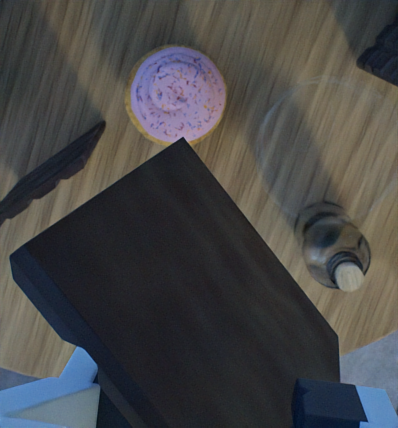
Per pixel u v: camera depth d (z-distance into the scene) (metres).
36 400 0.108
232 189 0.539
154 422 0.105
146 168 0.170
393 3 0.508
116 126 0.526
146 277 0.131
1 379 1.389
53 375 0.573
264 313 0.176
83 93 0.520
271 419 0.138
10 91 0.518
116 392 0.106
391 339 1.384
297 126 0.528
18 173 0.533
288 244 0.550
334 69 0.519
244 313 0.164
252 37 0.512
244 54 0.515
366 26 0.512
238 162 0.534
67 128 0.525
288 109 0.525
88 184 0.536
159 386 0.110
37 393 0.111
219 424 0.118
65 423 0.113
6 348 0.566
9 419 0.086
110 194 0.142
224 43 0.513
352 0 0.507
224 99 0.488
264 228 0.546
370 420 0.118
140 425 0.106
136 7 0.506
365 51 0.510
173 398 0.111
